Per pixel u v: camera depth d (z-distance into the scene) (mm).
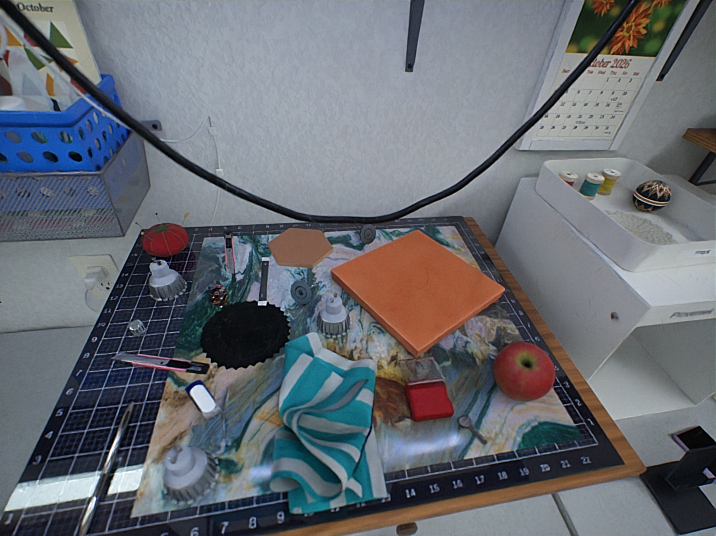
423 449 392
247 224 694
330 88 558
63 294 726
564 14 536
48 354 724
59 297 729
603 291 511
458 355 489
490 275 619
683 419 721
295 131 592
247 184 639
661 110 690
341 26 506
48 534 315
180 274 565
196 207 651
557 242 597
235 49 502
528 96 624
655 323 471
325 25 502
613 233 493
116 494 341
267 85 539
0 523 318
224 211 666
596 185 606
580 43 566
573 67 590
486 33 545
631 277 481
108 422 389
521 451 399
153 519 328
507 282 617
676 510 587
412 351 479
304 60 526
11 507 327
